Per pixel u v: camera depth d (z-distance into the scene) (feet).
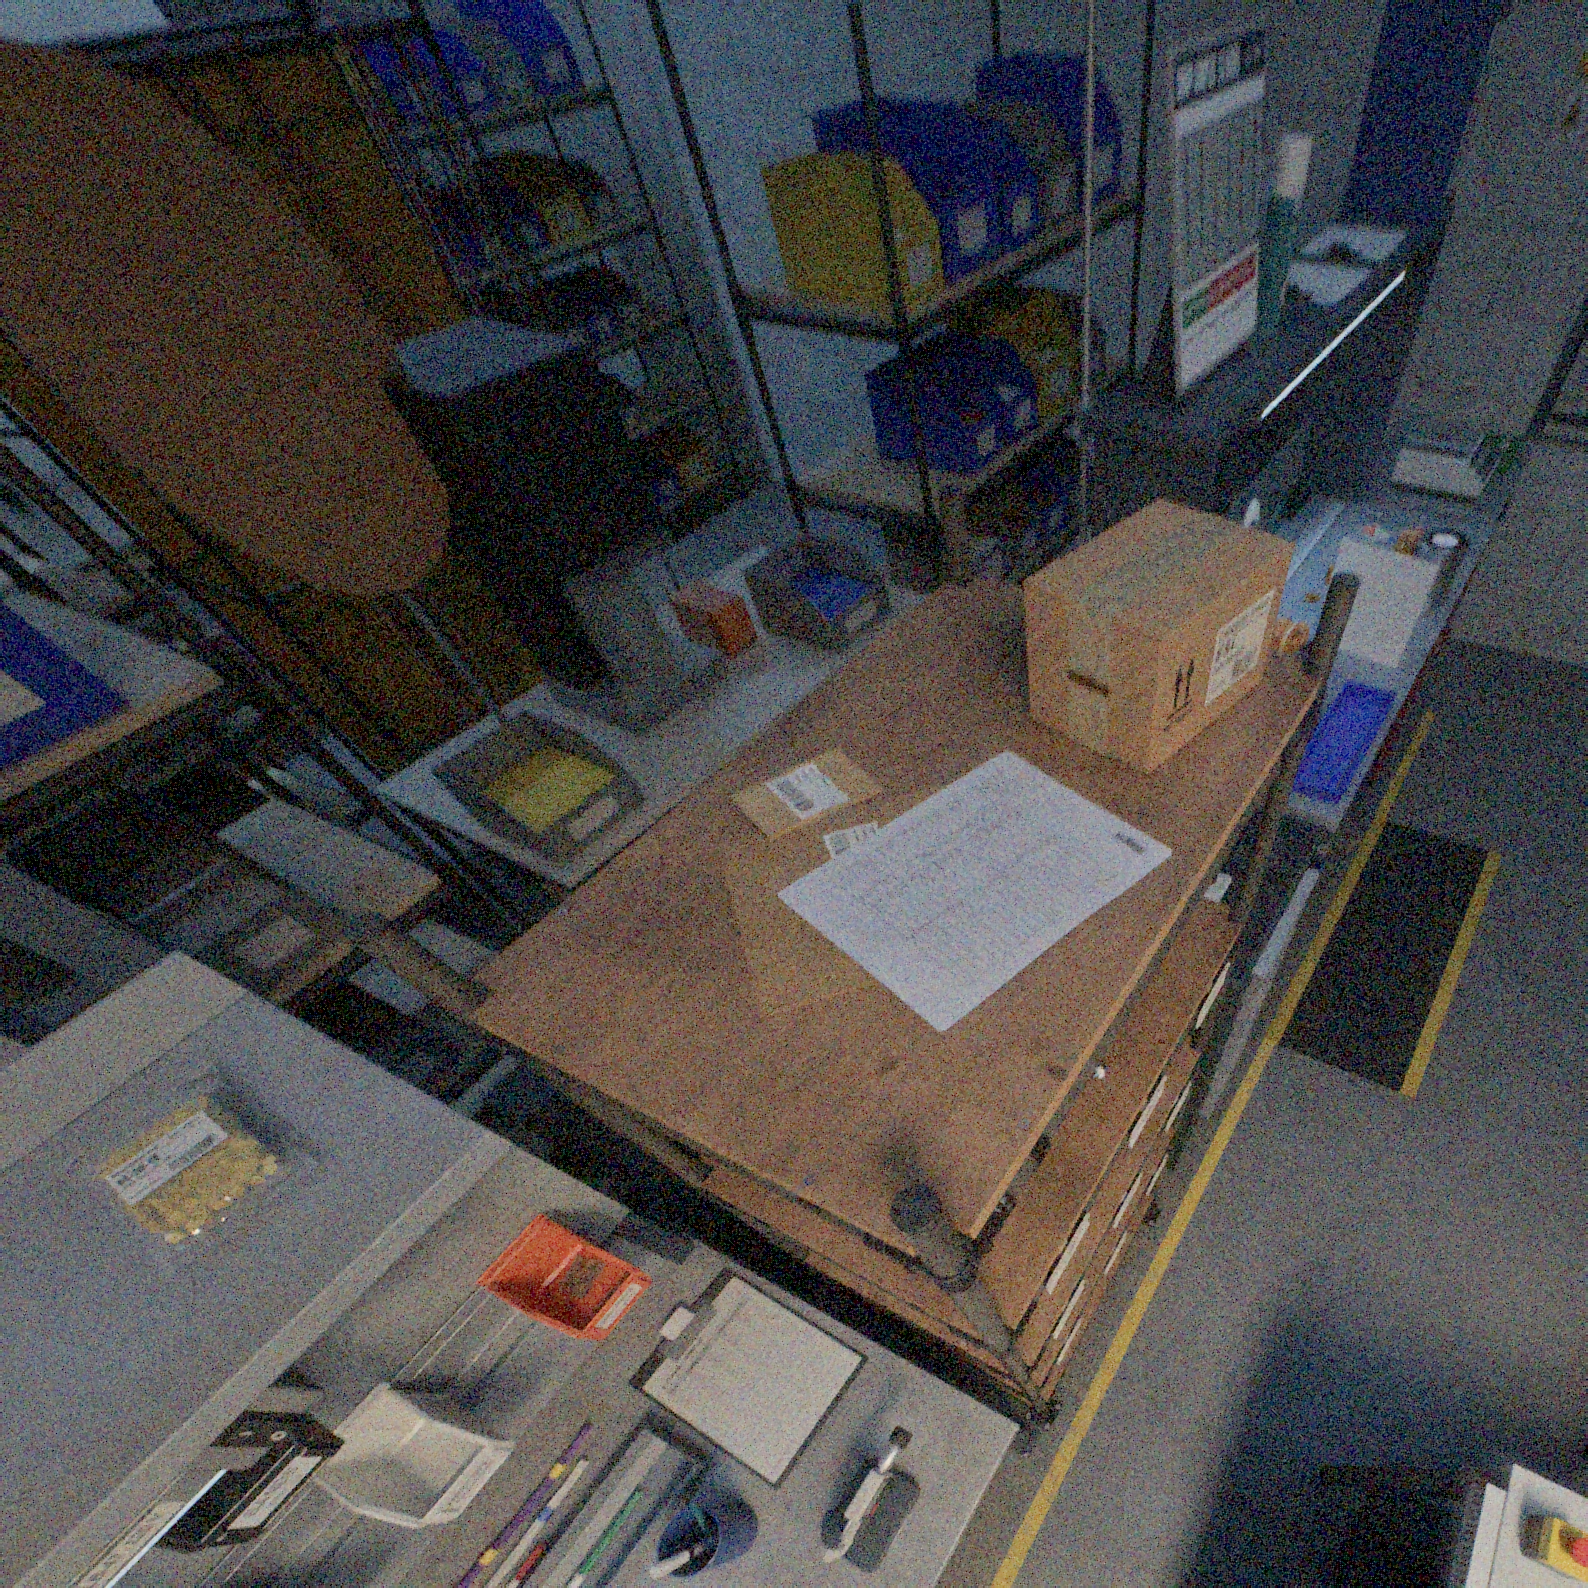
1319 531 6.675
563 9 10.098
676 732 5.308
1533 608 10.477
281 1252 1.228
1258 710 1.956
